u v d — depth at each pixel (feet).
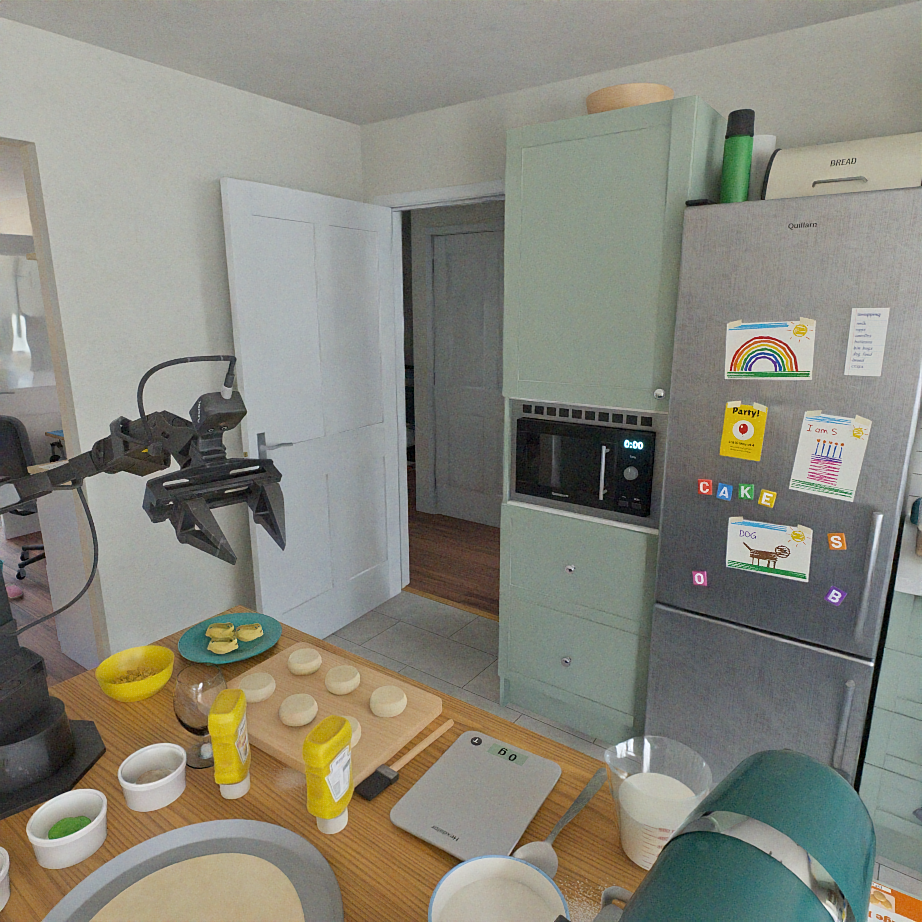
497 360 14.393
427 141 9.637
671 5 6.173
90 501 7.722
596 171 6.356
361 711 3.536
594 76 8.012
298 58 7.471
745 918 1.191
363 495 10.695
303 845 2.679
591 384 6.835
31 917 2.427
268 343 8.620
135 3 6.086
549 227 6.764
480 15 6.371
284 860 2.659
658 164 6.002
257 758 3.270
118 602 8.180
